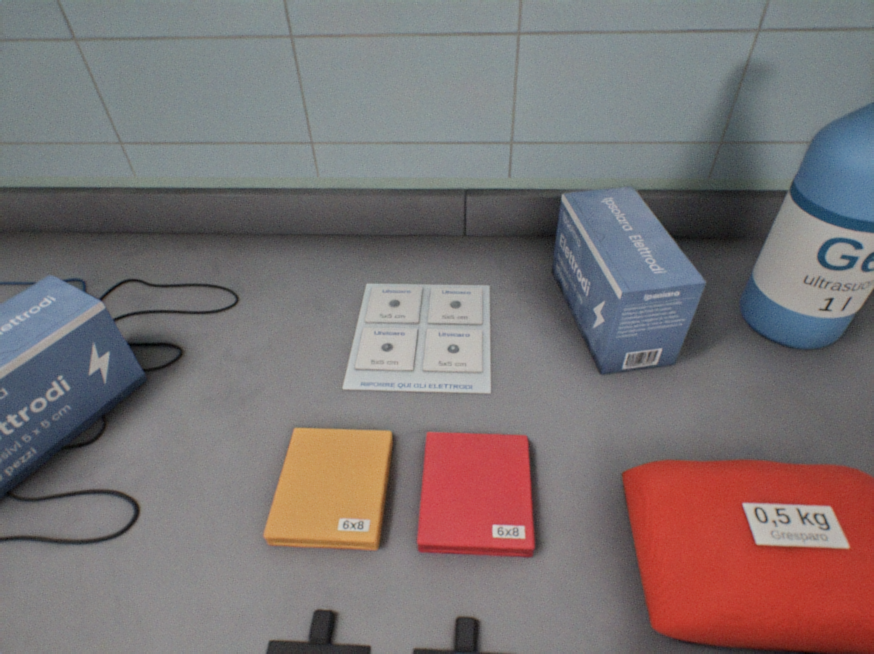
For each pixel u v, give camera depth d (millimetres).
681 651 327
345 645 332
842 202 401
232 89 544
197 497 407
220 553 377
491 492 387
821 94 515
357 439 421
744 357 486
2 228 656
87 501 407
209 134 577
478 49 505
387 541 379
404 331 516
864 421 436
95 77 544
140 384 482
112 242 637
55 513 401
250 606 352
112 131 581
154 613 351
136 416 460
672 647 328
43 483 419
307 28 502
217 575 366
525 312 535
